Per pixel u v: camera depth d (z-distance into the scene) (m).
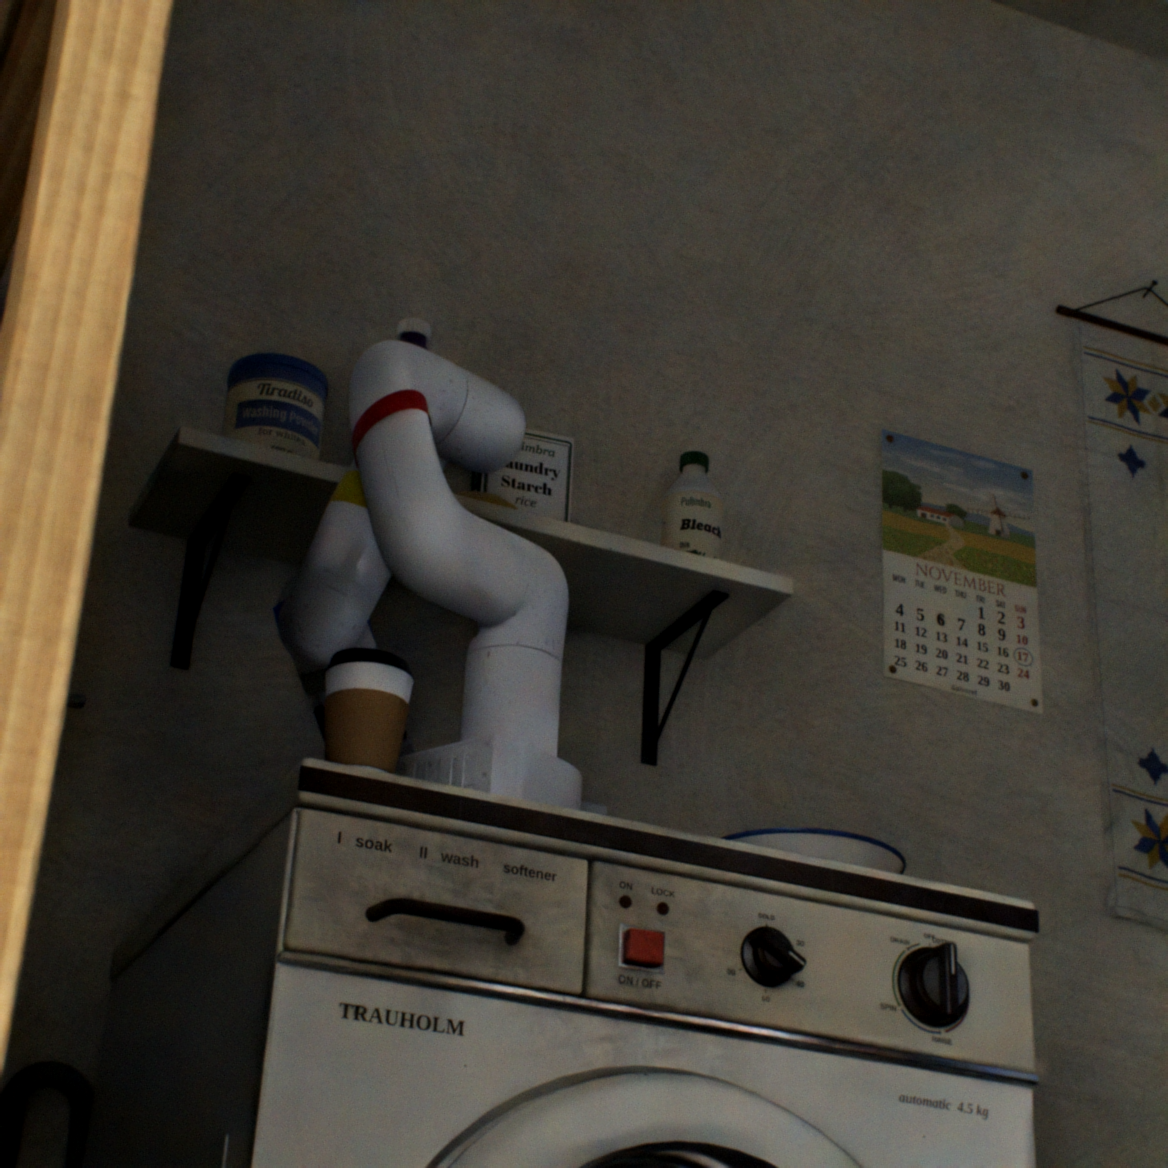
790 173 2.761
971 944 1.664
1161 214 3.020
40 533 0.635
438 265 2.479
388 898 1.477
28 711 0.614
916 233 2.814
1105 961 2.510
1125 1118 2.441
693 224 2.662
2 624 0.620
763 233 2.705
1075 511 2.751
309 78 2.499
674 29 2.766
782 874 1.607
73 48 0.701
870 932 1.630
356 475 1.968
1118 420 2.827
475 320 2.472
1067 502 2.751
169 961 1.733
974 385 2.759
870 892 1.634
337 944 1.450
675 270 2.623
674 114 2.715
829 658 2.506
